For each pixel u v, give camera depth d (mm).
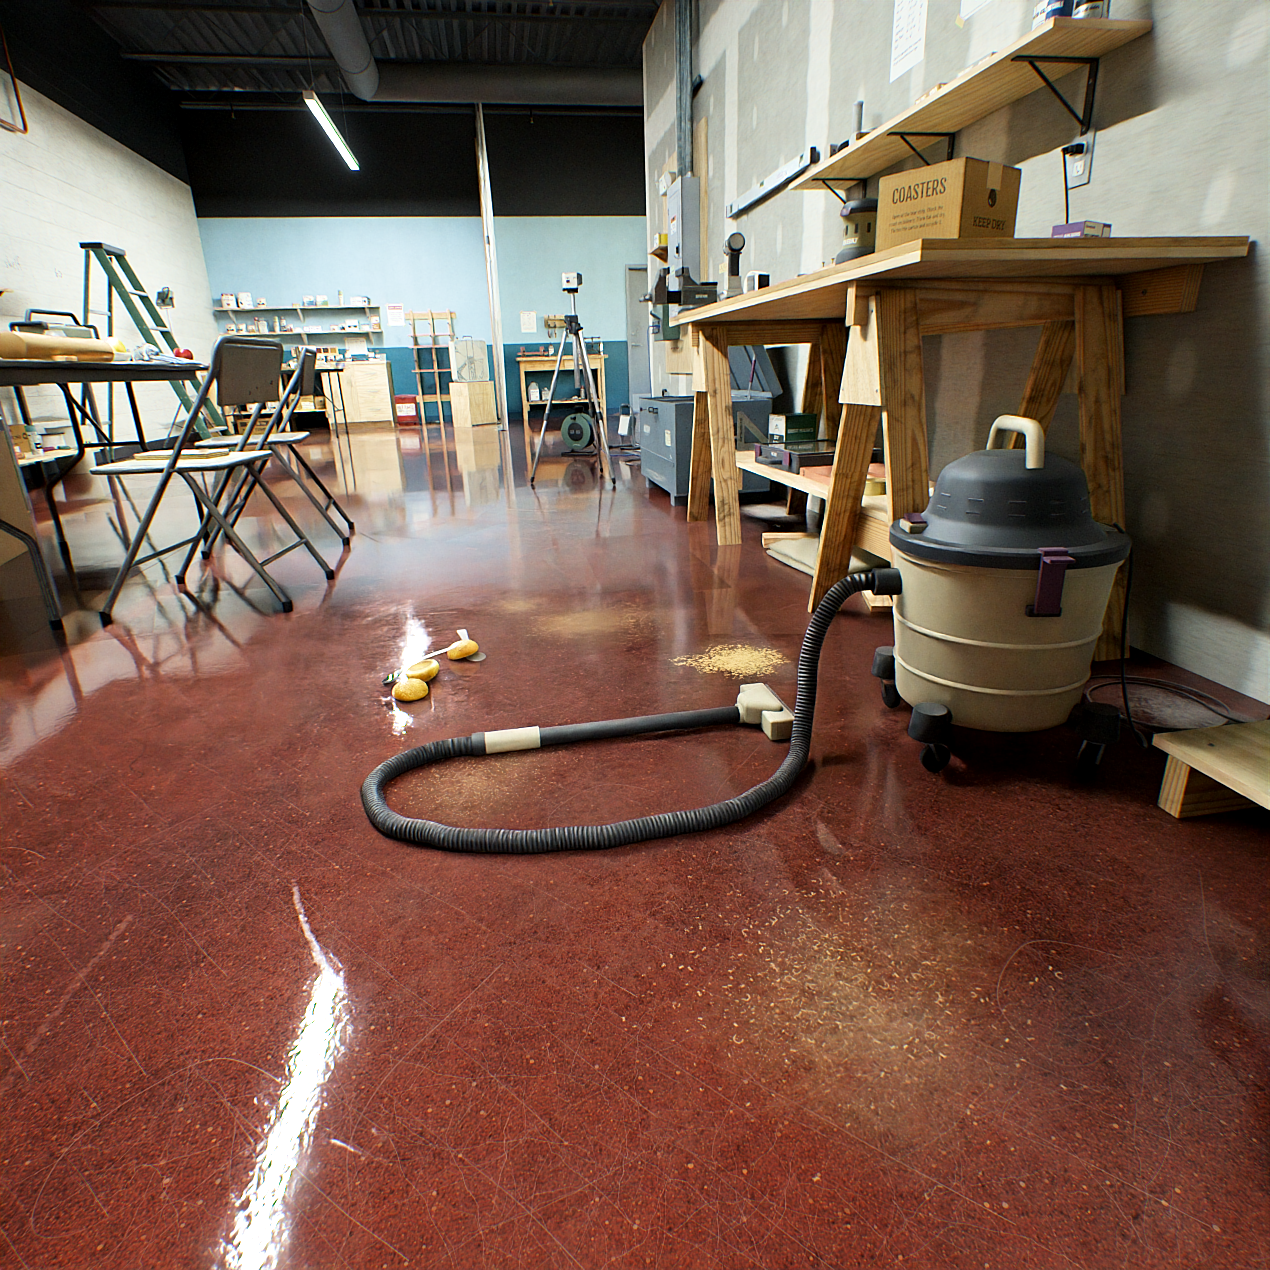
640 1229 616
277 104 8439
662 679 1700
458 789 1279
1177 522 1644
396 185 10335
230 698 1680
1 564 3031
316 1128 708
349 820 1200
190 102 8295
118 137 8022
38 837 1184
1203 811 1134
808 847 1093
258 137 9898
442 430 9627
